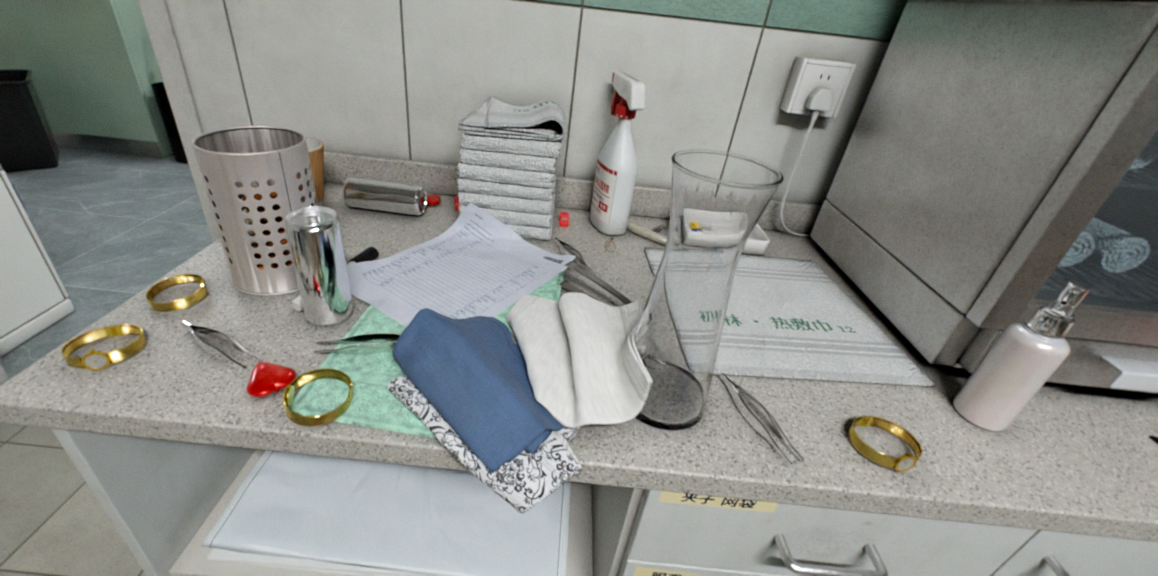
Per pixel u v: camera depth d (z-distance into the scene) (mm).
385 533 685
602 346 503
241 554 652
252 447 436
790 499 437
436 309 593
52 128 3051
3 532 1093
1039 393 573
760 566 522
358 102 859
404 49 813
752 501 464
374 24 793
